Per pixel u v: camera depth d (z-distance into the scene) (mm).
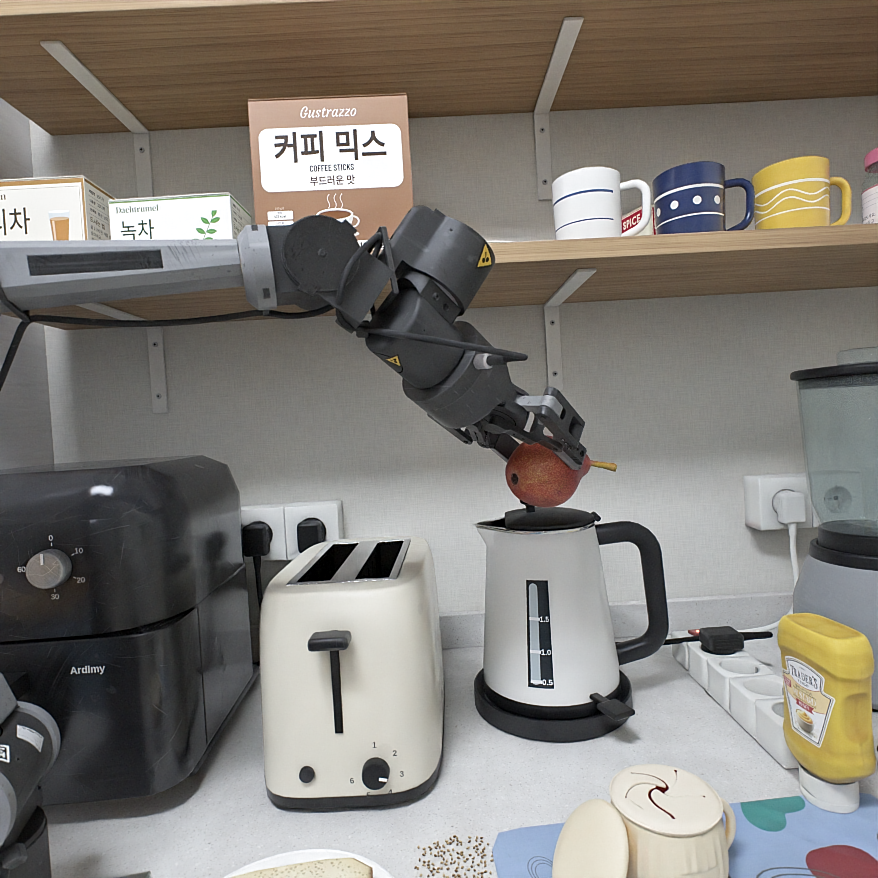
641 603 844
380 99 633
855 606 610
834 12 658
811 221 661
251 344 839
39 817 363
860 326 855
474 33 658
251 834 478
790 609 804
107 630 491
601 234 657
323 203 634
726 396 854
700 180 656
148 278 356
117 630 494
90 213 636
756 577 860
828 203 668
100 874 443
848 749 444
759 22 668
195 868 444
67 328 818
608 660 620
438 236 408
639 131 843
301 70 708
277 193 632
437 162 838
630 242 606
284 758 498
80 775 489
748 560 860
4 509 489
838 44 718
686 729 596
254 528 782
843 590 623
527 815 481
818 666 456
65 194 628
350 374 843
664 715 625
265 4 595
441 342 373
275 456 843
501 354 381
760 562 860
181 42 645
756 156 847
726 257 634
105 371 836
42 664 486
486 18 635
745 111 845
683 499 856
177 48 655
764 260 657
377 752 494
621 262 630
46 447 822
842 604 620
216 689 603
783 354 854
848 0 639
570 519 624
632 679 713
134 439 839
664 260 632
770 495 815
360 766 494
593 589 618
